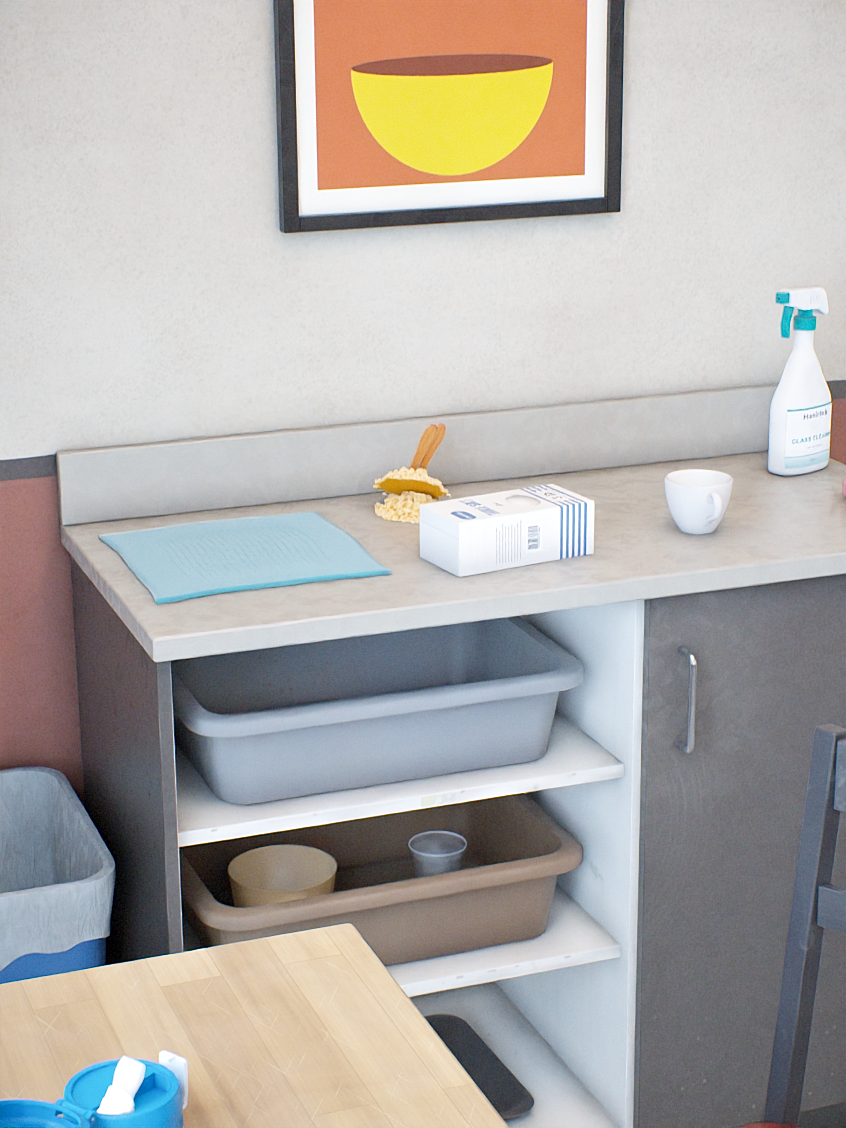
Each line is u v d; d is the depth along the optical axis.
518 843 3.105
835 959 3.054
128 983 1.465
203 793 2.815
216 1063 1.365
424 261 3.098
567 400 3.236
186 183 2.949
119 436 3.011
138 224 2.941
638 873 2.920
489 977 2.914
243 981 1.466
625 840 2.921
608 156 3.128
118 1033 1.402
